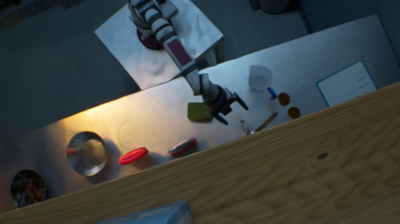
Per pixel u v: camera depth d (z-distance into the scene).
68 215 0.438
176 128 1.291
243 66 1.301
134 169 1.285
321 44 1.289
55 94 2.294
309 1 1.991
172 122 1.295
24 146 1.330
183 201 0.411
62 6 2.374
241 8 2.267
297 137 0.429
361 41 1.278
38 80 2.317
